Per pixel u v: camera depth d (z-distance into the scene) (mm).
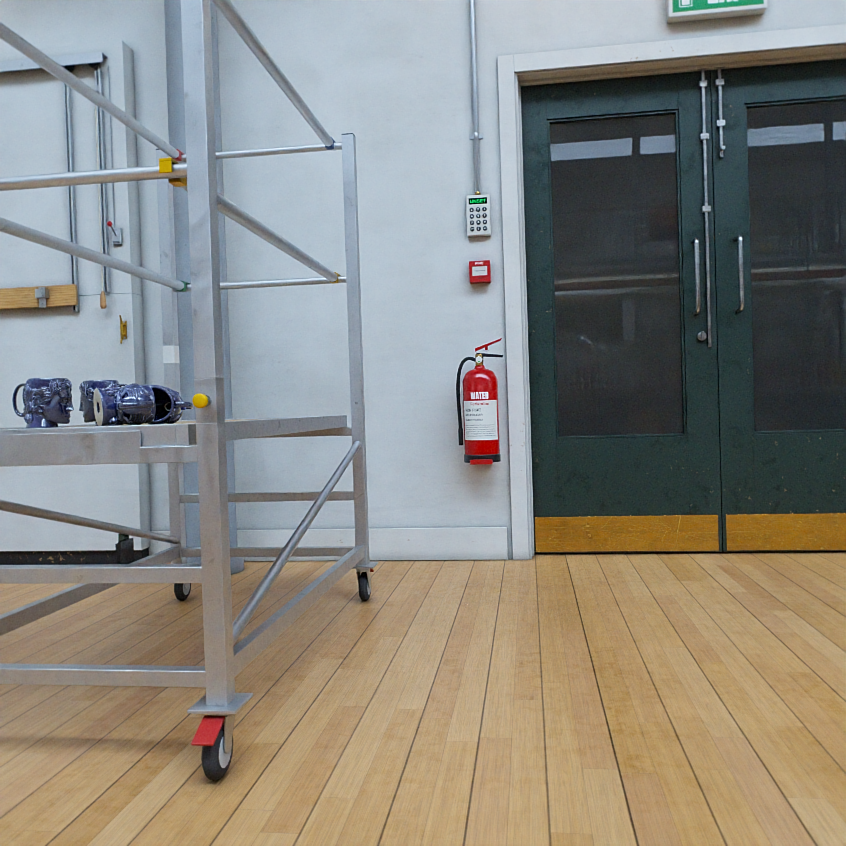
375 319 3425
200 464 1424
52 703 1829
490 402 3210
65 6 3588
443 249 3379
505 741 1543
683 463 3356
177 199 3203
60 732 1658
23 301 3492
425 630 2331
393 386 3420
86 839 1232
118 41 3452
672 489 3365
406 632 2317
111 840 1227
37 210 3519
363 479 2671
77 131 3486
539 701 1745
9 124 3529
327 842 1202
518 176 3330
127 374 3477
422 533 3400
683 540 3362
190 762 1494
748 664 1944
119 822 1281
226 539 1446
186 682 1441
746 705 1685
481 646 2159
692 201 3330
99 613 2660
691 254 3335
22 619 1906
